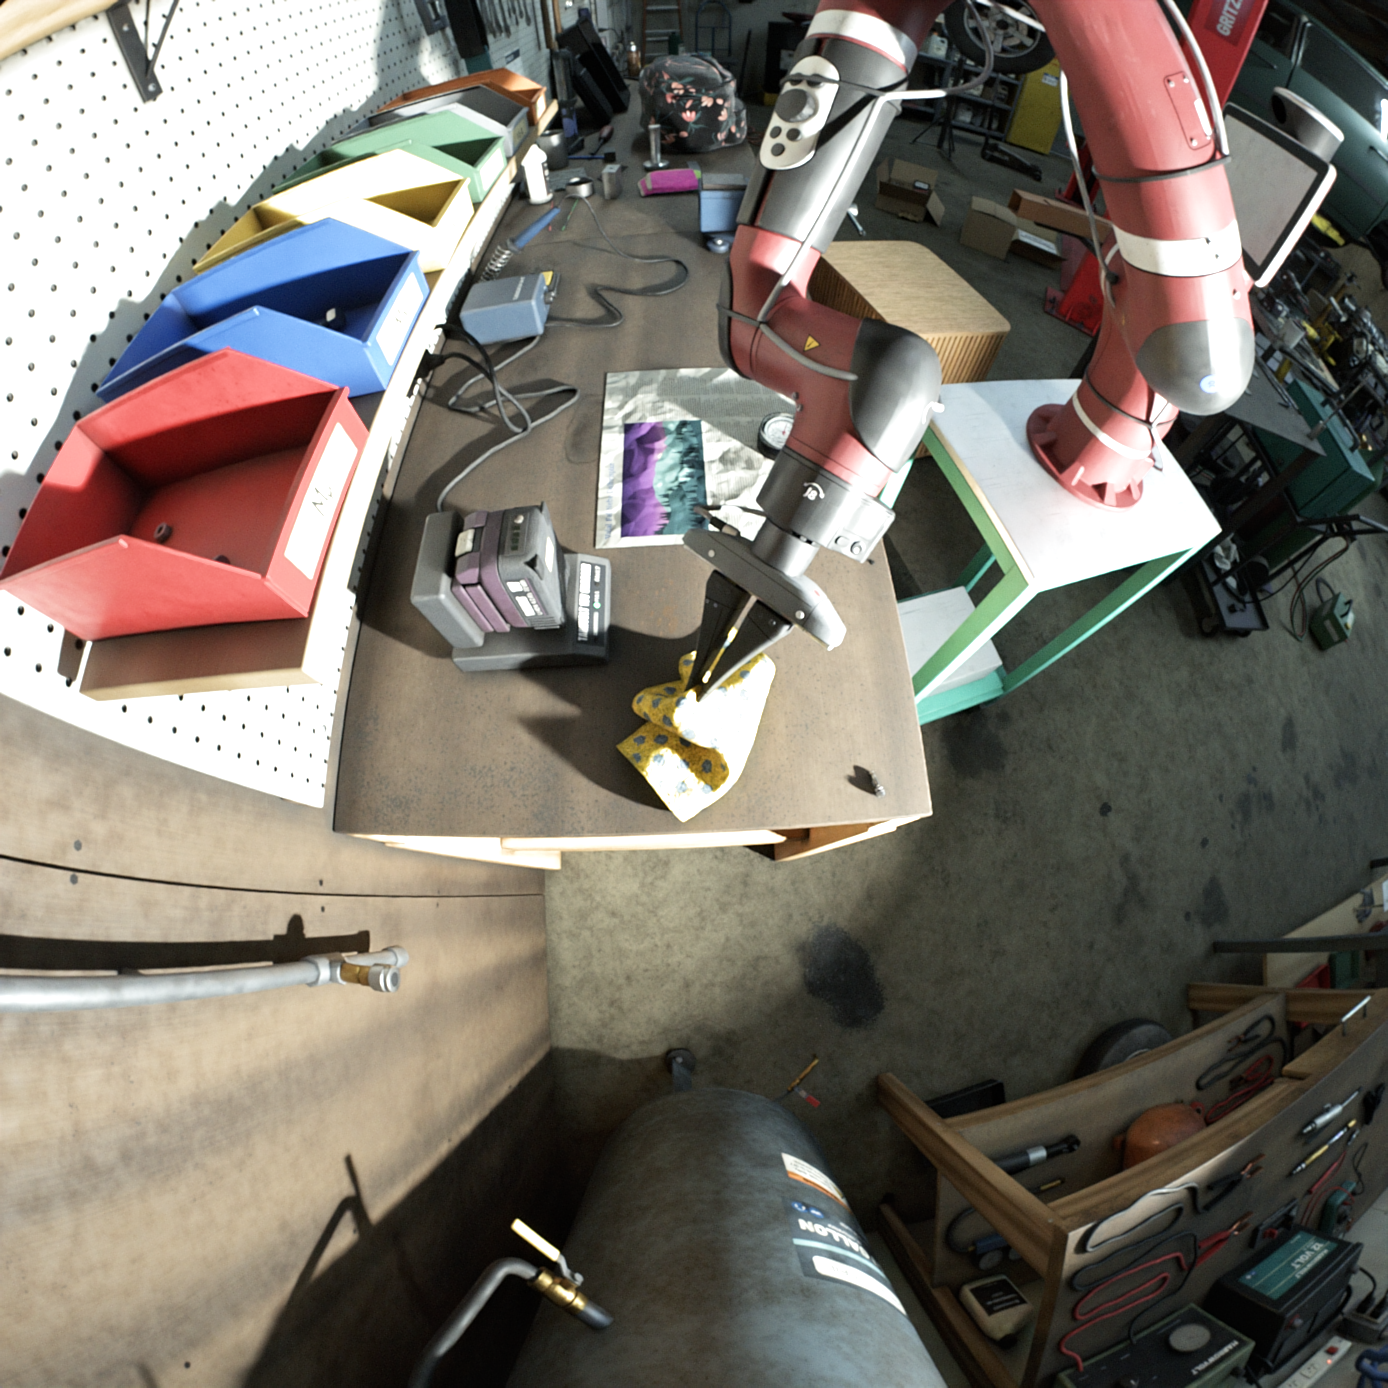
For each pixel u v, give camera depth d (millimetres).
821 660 596
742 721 539
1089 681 1603
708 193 789
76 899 200
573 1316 350
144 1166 171
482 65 528
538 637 560
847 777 554
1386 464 2031
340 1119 422
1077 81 155
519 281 737
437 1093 649
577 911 1388
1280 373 1800
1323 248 2639
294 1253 266
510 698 581
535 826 537
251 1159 279
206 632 197
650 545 643
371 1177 434
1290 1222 290
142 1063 213
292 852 456
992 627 722
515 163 380
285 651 193
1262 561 1577
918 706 1343
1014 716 1564
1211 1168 396
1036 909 1374
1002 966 1325
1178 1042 901
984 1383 390
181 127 149
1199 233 196
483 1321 517
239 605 183
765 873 1423
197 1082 259
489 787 549
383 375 238
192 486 225
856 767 558
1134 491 626
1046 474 648
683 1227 496
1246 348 259
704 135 1057
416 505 669
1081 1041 1233
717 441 697
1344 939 765
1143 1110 803
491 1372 454
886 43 209
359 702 579
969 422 674
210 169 202
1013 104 3302
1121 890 1379
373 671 591
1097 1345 303
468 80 385
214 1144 247
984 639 769
